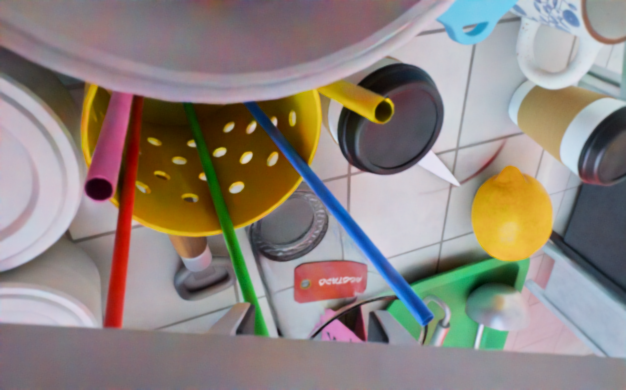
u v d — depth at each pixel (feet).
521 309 1.699
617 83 2.089
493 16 0.917
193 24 0.278
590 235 6.057
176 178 0.883
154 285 1.285
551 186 6.248
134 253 1.208
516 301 1.710
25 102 0.789
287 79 0.249
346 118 0.843
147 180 0.827
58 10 0.222
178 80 0.228
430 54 1.226
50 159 0.846
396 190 1.437
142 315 1.324
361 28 0.266
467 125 1.406
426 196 1.500
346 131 0.853
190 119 0.951
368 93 0.394
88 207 1.097
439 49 1.228
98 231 1.139
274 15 0.295
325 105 0.920
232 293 1.408
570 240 6.384
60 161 0.857
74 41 0.205
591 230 6.024
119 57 0.217
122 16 0.255
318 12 0.288
